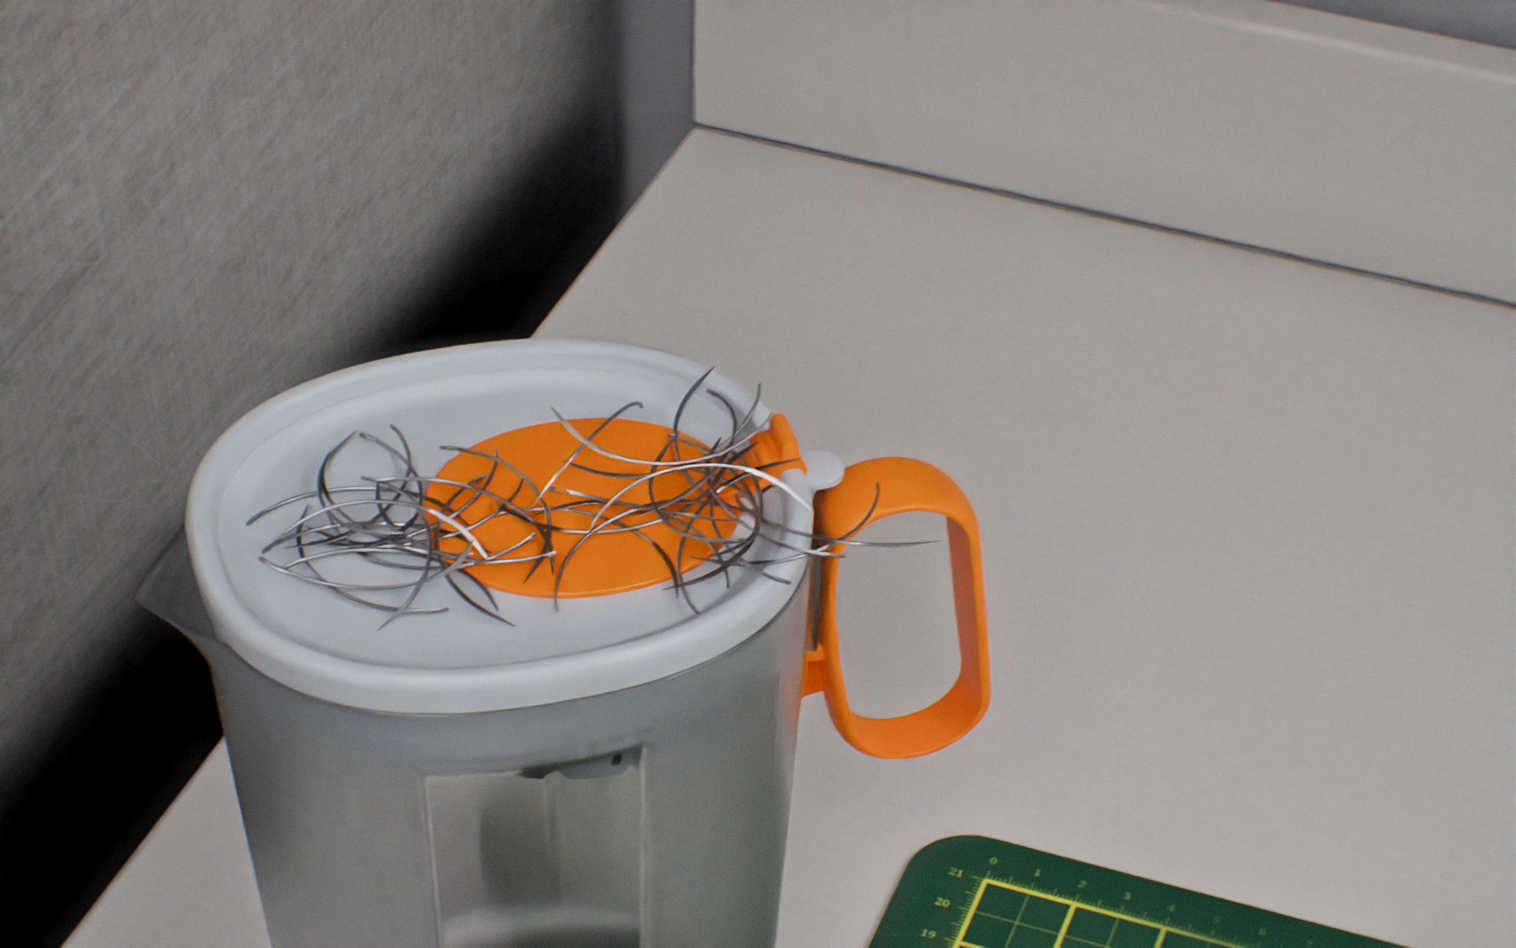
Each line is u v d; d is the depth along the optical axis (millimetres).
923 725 756
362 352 995
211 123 848
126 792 924
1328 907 855
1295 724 910
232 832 871
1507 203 1037
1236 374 1035
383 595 645
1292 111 1042
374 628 638
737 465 657
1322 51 1021
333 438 684
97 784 904
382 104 952
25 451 804
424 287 1028
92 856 915
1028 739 903
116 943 839
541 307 1141
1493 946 845
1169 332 1052
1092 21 1046
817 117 1119
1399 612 947
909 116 1103
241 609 630
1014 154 1098
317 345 959
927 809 881
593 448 661
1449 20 1031
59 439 819
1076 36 1053
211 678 958
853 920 849
